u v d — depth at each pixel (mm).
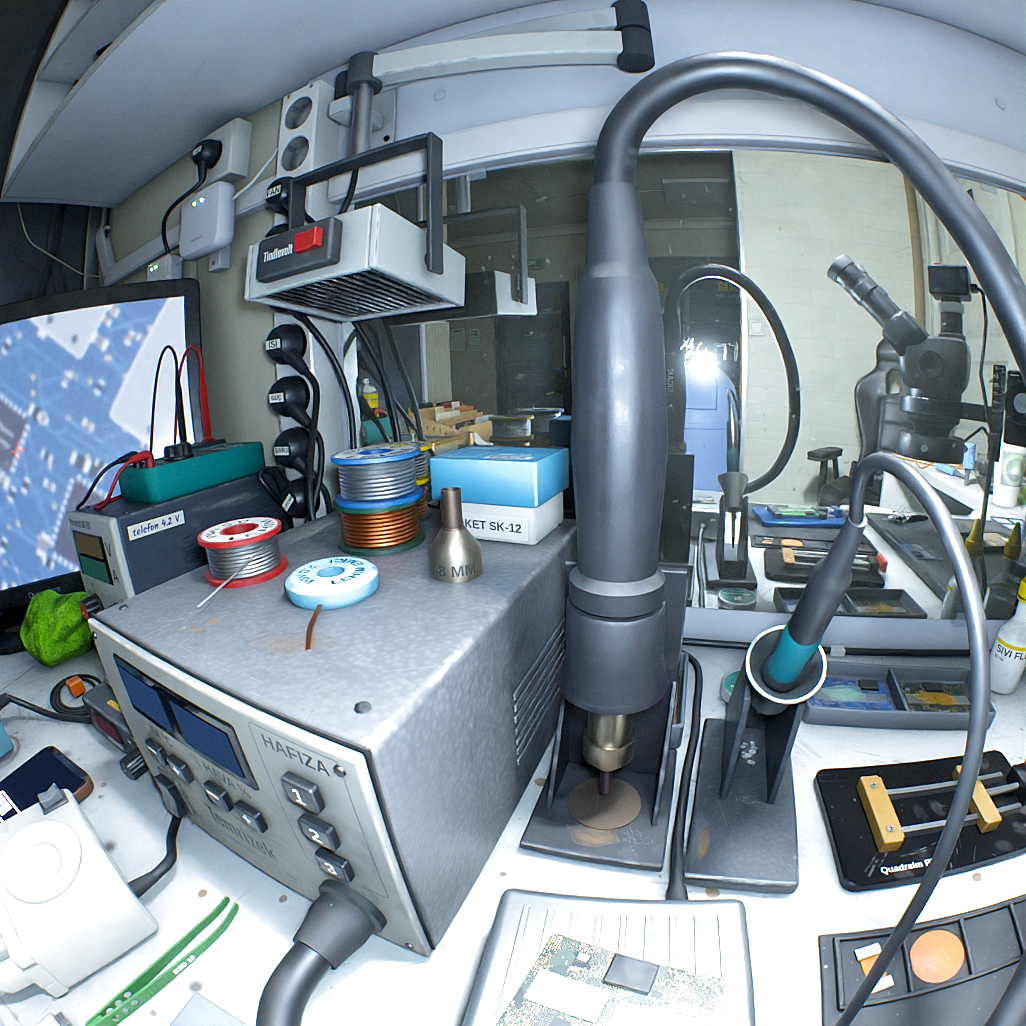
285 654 165
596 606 189
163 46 240
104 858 134
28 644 312
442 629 187
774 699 185
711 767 255
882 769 229
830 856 188
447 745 163
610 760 215
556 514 309
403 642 177
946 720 252
